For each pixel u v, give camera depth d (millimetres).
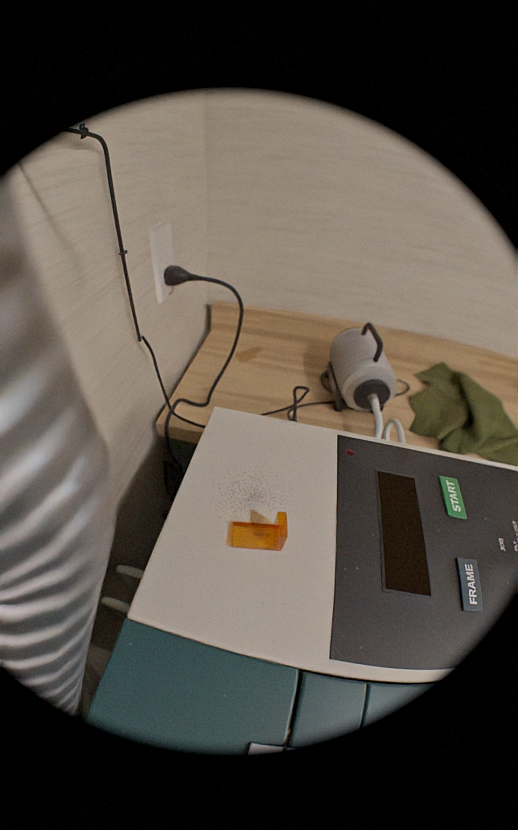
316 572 241
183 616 216
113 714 165
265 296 680
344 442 341
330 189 495
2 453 69
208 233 609
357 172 462
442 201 449
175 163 407
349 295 628
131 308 375
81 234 269
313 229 554
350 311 653
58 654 121
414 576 234
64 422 91
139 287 402
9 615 96
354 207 506
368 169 453
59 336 94
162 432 523
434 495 292
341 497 291
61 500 94
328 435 350
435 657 188
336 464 320
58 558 102
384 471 312
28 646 106
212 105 430
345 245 559
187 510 279
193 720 167
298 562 247
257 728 164
